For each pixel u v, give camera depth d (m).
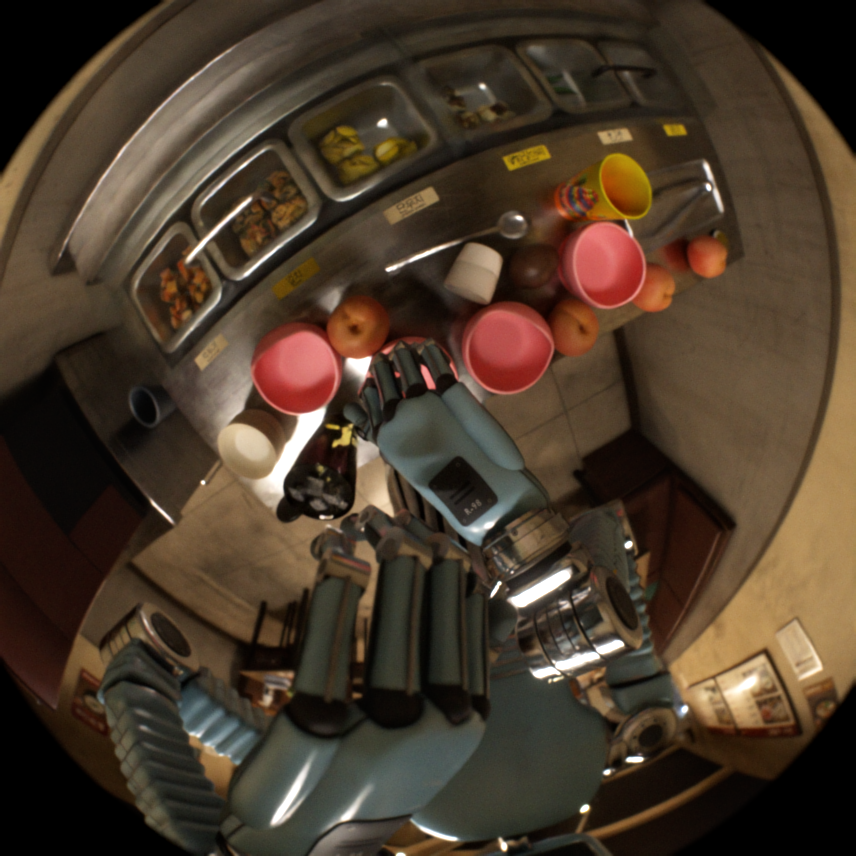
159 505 0.514
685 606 1.342
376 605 0.088
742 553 0.779
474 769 0.178
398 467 0.214
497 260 0.328
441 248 0.349
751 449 0.650
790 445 0.454
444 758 0.056
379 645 0.076
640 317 1.040
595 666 0.123
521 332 0.414
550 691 0.255
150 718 0.062
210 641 2.198
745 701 0.515
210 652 2.099
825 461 0.309
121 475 0.456
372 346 0.345
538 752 0.181
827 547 0.273
